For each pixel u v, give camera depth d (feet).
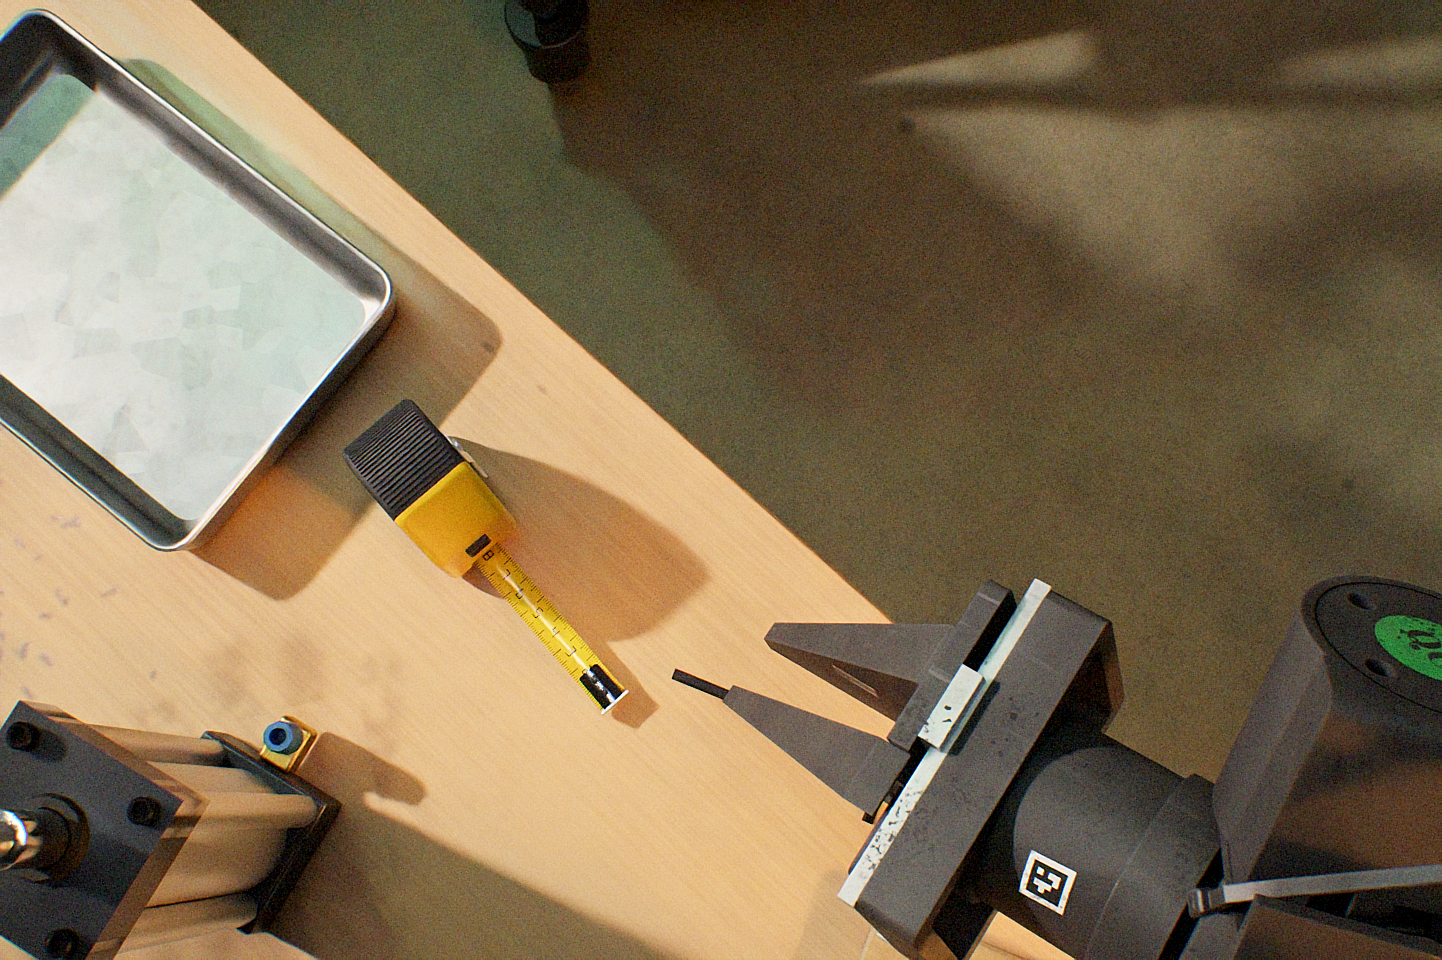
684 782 2.167
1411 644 1.268
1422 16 5.416
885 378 5.230
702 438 5.205
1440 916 1.241
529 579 2.186
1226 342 5.231
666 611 2.208
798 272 5.297
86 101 2.342
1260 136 5.352
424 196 5.365
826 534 5.144
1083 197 5.325
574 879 2.147
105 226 2.308
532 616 2.182
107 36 2.370
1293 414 5.186
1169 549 5.117
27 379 2.270
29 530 2.243
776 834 2.153
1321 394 5.196
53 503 2.249
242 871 1.941
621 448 2.249
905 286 5.282
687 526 2.228
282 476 2.250
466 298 2.290
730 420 5.214
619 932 2.134
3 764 1.566
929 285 5.282
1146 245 5.293
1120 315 5.253
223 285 2.290
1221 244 5.289
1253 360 5.219
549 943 2.133
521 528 2.231
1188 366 5.219
